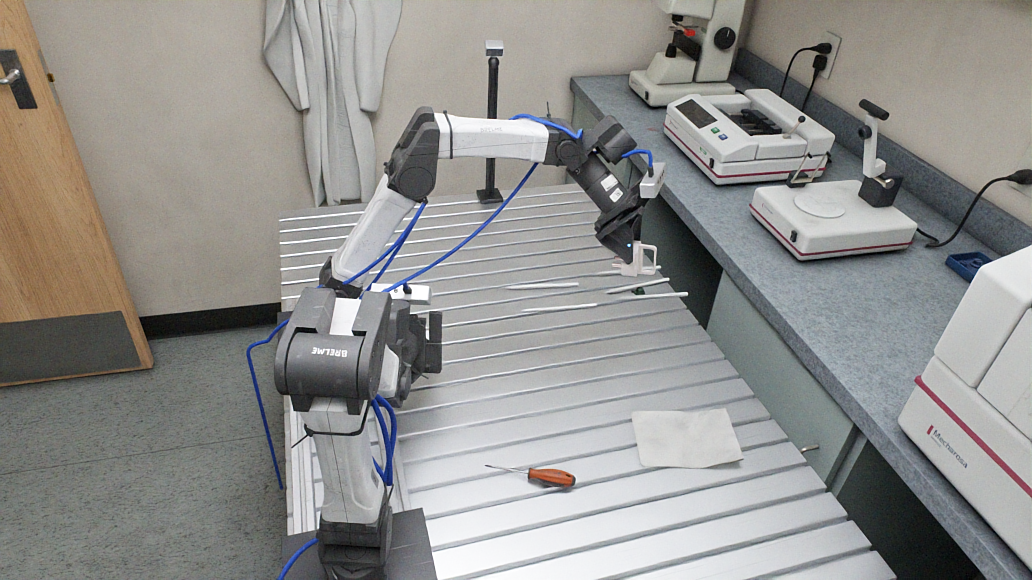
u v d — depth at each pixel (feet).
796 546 3.312
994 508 2.879
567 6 6.920
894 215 4.726
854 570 3.225
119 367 7.457
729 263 4.648
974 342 2.886
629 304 4.807
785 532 3.385
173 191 7.034
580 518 3.379
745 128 5.582
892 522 4.413
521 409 3.942
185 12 6.097
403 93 7.029
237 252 7.628
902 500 4.261
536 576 3.113
